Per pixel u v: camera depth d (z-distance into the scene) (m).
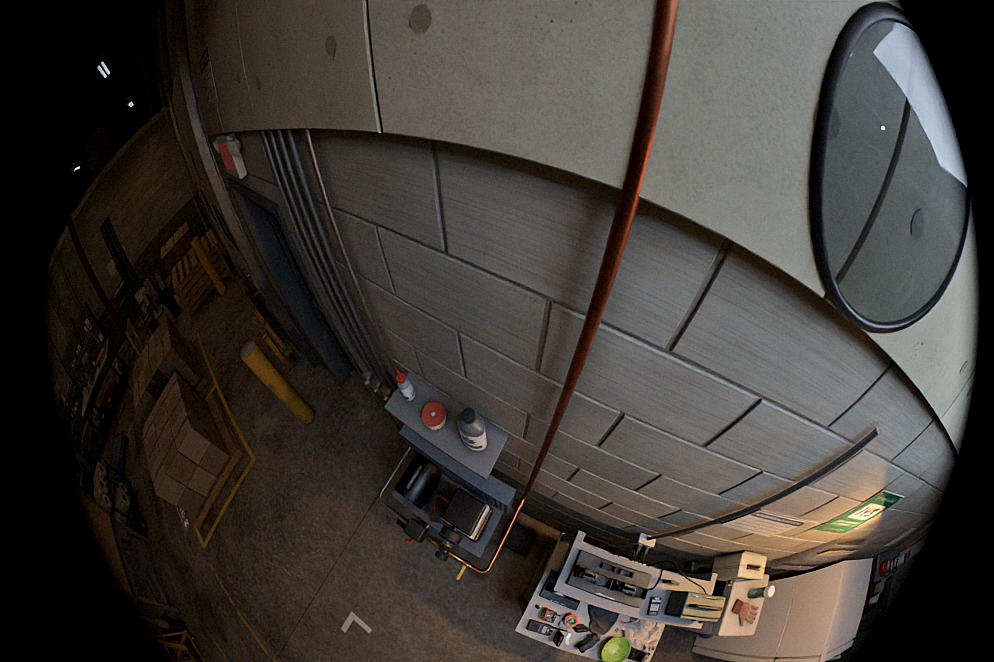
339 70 0.319
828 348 0.232
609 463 0.731
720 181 0.205
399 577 1.662
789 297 0.246
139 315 2.812
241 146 0.765
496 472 1.450
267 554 1.468
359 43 0.278
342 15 0.254
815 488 0.370
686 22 0.142
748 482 0.486
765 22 0.101
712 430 0.450
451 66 0.260
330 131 0.466
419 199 0.467
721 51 0.141
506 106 0.266
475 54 0.242
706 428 0.455
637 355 0.439
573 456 0.810
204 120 0.822
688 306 0.340
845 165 0.114
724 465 0.493
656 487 0.706
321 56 0.312
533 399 0.697
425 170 0.421
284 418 2.368
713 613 0.589
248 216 1.343
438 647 1.316
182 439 1.275
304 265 1.051
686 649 1.131
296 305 1.947
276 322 3.124
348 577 1.573
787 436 0.350
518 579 1.734
